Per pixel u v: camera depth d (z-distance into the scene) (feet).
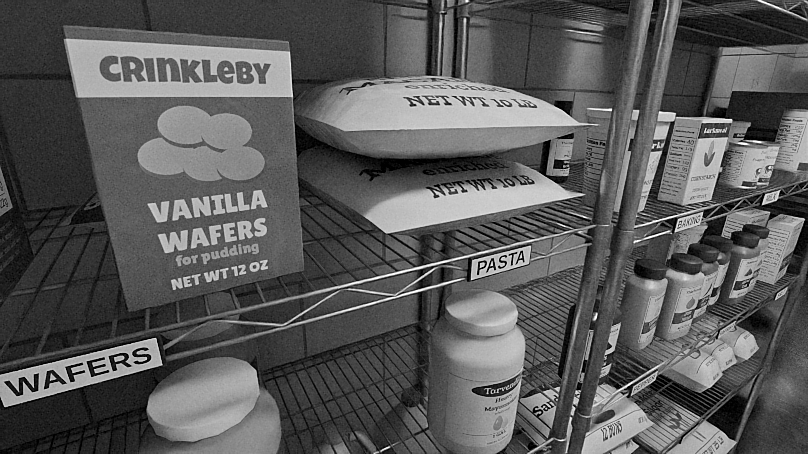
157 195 0.988
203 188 1.046
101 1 1.807
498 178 1.647
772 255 4.013
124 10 1.860
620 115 1.665
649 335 2.960
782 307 4.731
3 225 1.149
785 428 4.862
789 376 4.760
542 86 3.420
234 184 1.089
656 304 2.848
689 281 2.915
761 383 4.761
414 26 2.651
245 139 1.072
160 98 0.934
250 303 2.633
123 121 0.905
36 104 1.795
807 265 4.229
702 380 4.087
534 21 3.164
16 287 1.954
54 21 1.743
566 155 2.867
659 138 2.115
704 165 2.414
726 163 3.014
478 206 1.480
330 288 1.195
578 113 3.766
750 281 3.646
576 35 3.451
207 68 0.972
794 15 2.306
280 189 1.168
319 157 1.966
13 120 1.769
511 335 1.997
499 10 2.961
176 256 1.054
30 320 2.024
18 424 2.128
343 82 1.715
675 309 2.988
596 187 2.303
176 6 1.960
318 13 2.317
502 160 1.850
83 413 2.290
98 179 0.908
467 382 1.942
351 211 1.602
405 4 2.505
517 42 3.138
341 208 1.749
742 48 5.088
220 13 2.066
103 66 0.855
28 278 1.970
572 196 1.756
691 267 2.914
